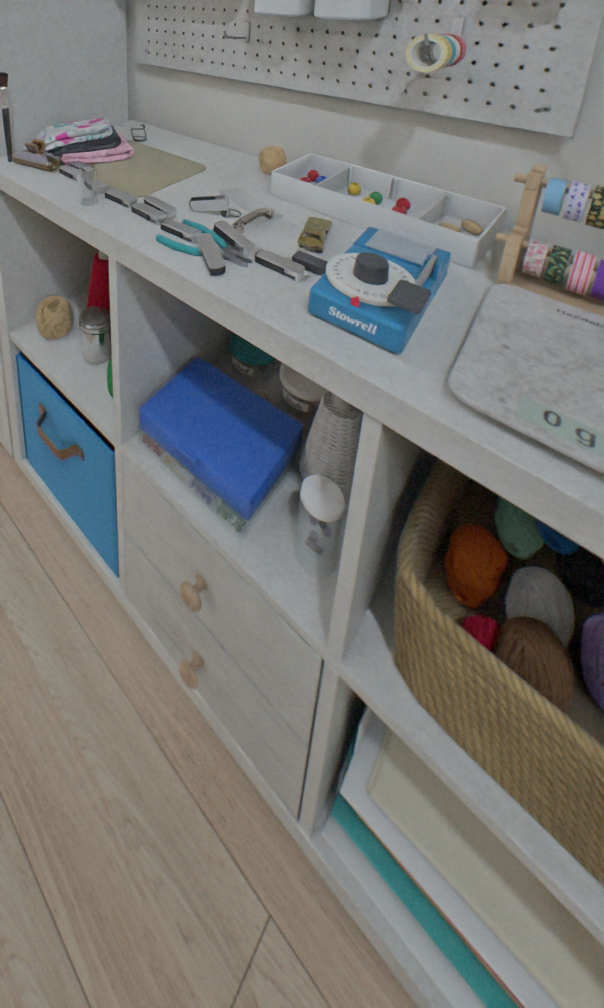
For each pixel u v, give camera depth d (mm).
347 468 637
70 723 736
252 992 540
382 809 554
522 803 422
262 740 642
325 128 835
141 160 909
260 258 577
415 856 526
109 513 847
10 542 972
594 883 389
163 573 740
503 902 498
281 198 751
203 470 653
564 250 503
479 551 565
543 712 380
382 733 611
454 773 444
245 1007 532
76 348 955
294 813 624
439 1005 515
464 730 446
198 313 835
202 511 662
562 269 494
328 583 583
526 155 637
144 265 611
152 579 769
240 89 947
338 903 591
